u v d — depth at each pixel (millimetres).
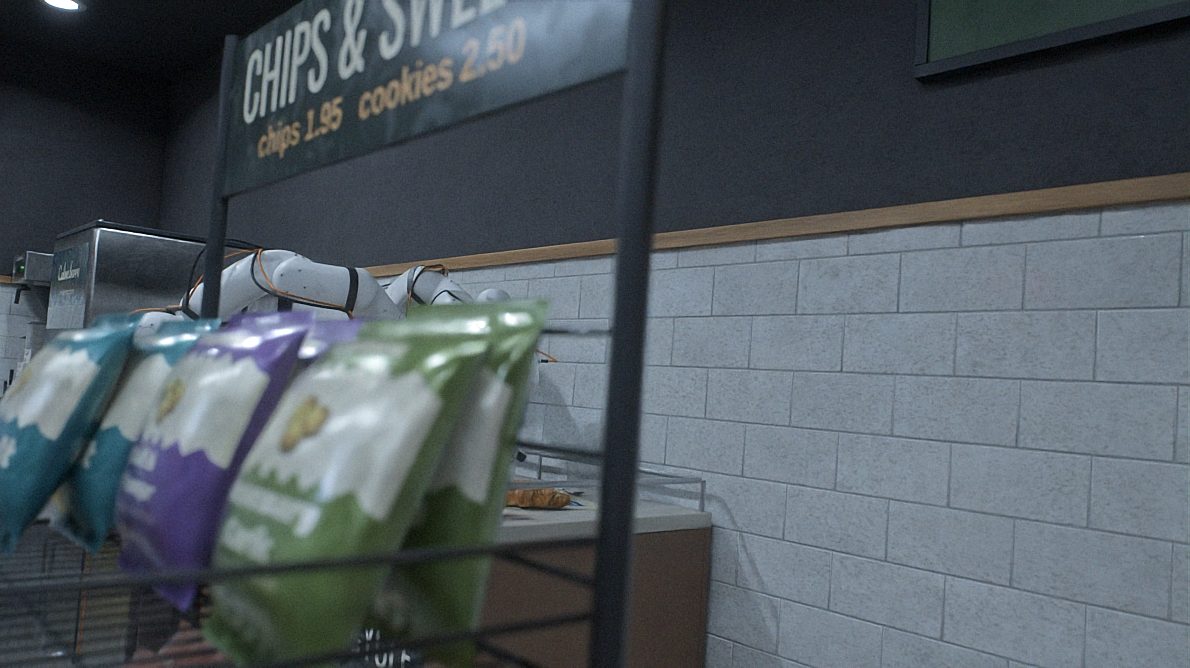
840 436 1540
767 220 1698
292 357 548
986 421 1355
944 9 1437
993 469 1341
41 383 640
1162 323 1192
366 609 379
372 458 386
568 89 473
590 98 2120
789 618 1584
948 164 1437
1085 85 1291
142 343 698
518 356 447
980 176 1396
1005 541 1319
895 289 1487
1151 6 1212
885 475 1471
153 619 485
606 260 2028
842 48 1606
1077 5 1284
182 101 4509
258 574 311
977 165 1401
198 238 3029
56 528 710
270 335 551
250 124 809
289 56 755
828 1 1638
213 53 4214
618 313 417
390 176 2819
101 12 3812
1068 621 1246
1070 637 1243
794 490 1600
